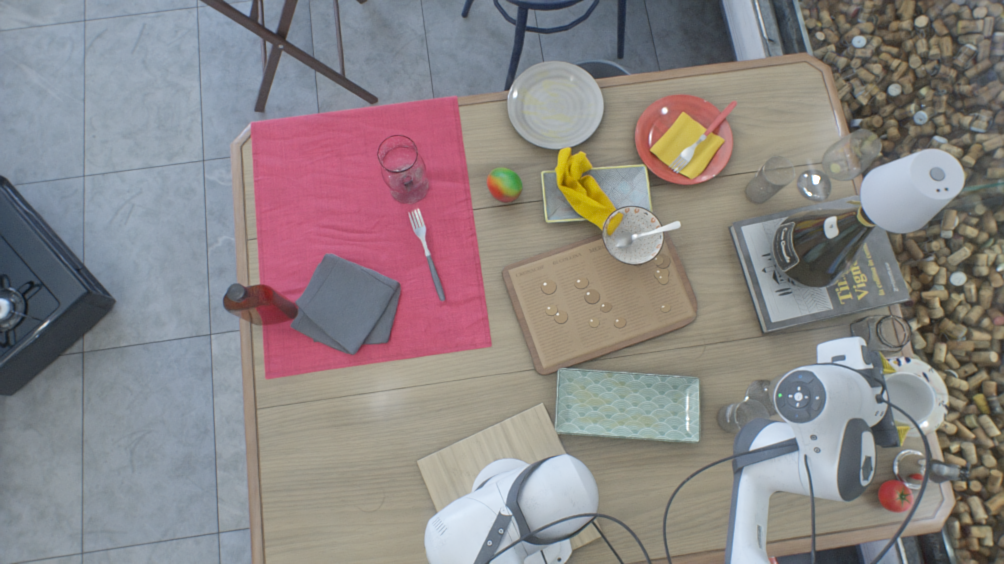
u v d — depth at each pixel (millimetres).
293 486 1280
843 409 867
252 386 1324
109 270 2162
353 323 1339
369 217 1407
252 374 1330
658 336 1351
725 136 1434
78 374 2083
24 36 2362
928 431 1181
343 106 2303
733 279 1379
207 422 2050
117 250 2178
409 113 1463
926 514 1272
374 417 1311
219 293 2145
